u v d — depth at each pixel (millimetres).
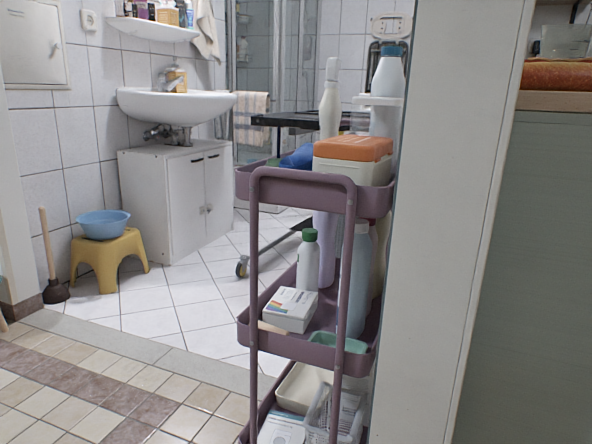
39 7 1604
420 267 620
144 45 2139
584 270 650
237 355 1440
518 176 648
